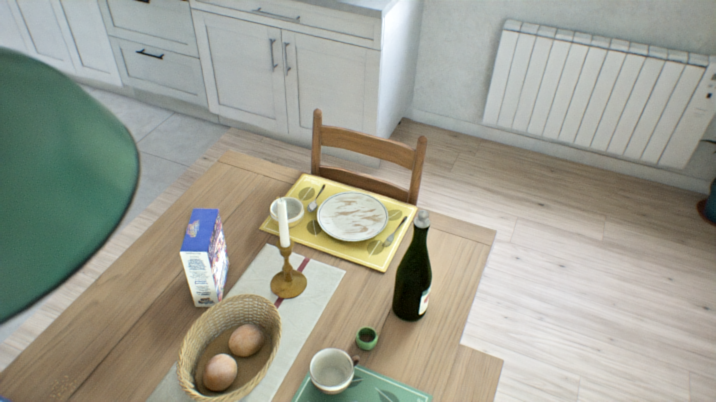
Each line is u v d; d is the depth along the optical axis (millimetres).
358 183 1739
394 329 1308
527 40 2617
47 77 481
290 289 1373
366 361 1246
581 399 1995
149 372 1213
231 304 1278
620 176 2937
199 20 2705
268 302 1264
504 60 2724
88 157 455
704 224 2680
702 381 2062
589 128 2768
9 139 409
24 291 398
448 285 1409
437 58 2982
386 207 1613
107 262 2421
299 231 1533
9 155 403
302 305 1352
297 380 1206
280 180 1701
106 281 1396
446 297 1381
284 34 2552
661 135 2646
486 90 2984
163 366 1224
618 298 2336
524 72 2721
